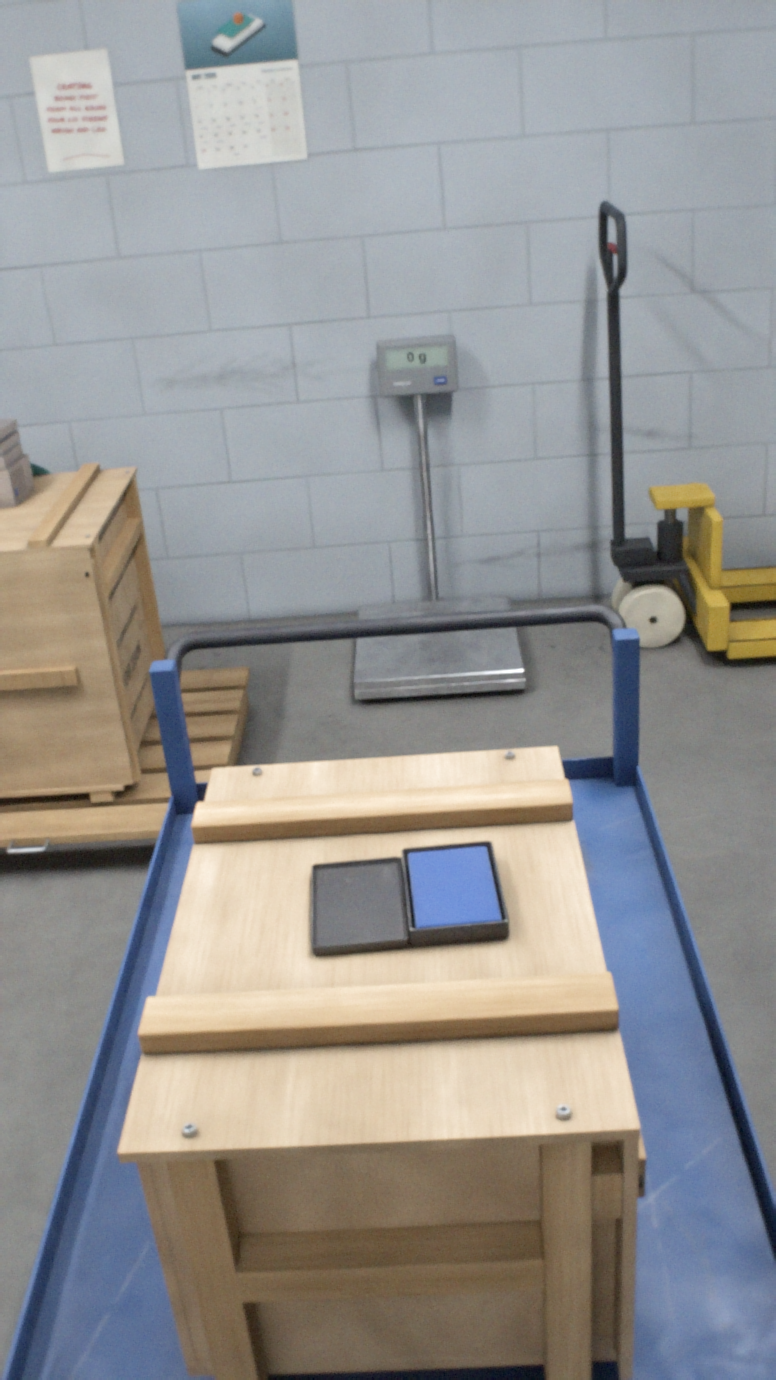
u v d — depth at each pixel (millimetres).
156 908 1545
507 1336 924
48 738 2899
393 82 3430
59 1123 2246
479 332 3724
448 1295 905
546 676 3615
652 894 1485
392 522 3988
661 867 1529
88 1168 1187
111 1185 1167
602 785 1704
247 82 3436
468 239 3609
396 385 3684
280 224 3603
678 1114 1183
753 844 2811
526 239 3605
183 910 1034
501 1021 867
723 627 3483
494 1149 840
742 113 3440
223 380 3804
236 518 3994
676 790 3033
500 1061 853
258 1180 858
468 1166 848
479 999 882
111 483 3063
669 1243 1058
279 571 4068
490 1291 853
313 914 1000
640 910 1460
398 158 3517
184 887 1063
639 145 3485
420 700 3553
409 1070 853
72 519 2847
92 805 2984
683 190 3534
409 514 3975
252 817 1116
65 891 2881
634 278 3644
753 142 3472
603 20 3348
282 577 4077
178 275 3671
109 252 3646
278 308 3707
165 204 3585
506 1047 864
